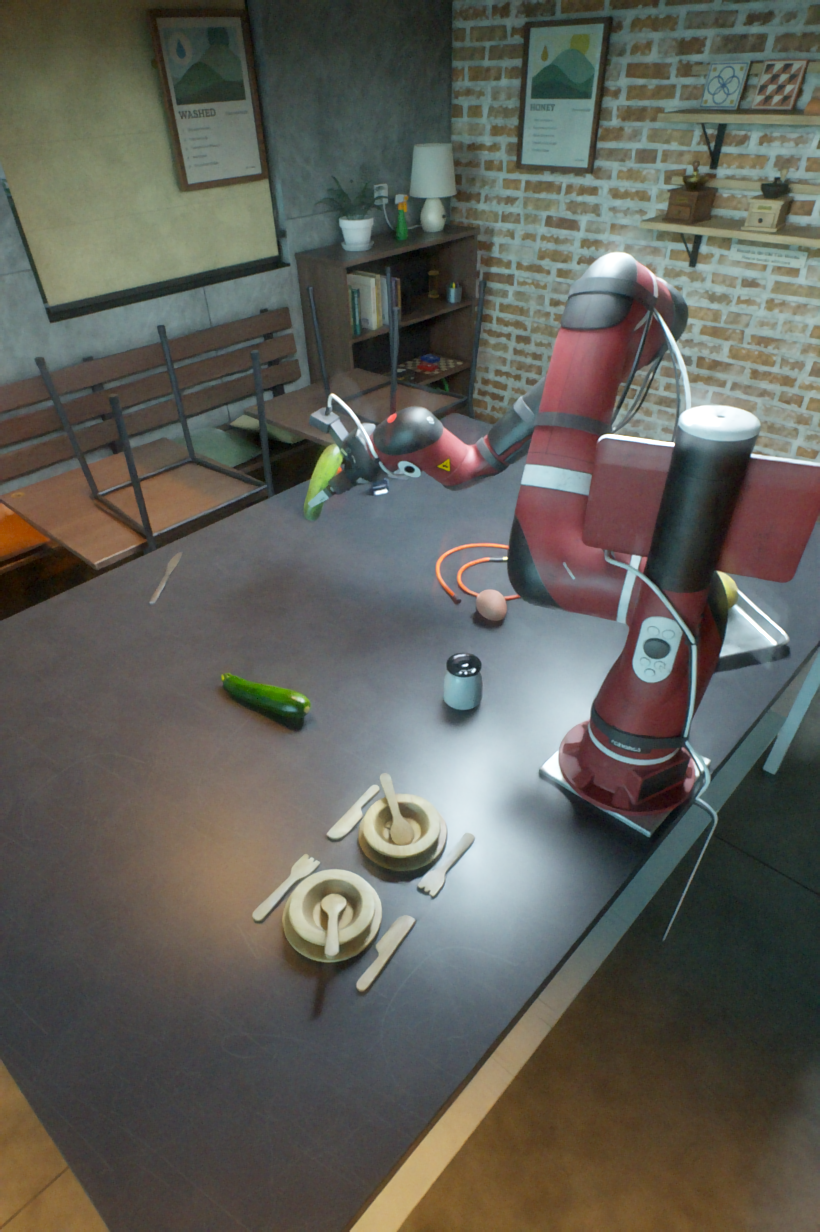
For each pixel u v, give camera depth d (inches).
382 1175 30.17
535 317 149.17
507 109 131.47
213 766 47.96
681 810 43.95
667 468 33.71
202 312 121.66
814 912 73.61
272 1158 30.77
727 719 49.69
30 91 93.06
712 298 124.07
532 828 43.31
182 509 83.97
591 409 39.13
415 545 68.56
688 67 109.82
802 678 100.43
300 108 117.67
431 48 129.73
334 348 134.59
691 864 78.38
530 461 41.03
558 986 59.96
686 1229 54.34
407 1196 49.30
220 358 125.80
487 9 125.08
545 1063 63.54
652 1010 66.71
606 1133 59.30
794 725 81.00
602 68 116.87
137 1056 34.11
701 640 38.38
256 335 129.02
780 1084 61.64
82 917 39.78
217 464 94.49
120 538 80.59
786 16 99.33
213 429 123.75
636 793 42.83
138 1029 35.07
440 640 57.40
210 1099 32.60
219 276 123.21
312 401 110.58
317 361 139.75
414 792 45.71
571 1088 61.95
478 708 51.34
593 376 38.80
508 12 123.03
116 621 60.80
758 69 103.79
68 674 55.71
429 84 132.83
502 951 37.48
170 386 121.33
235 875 41.50
